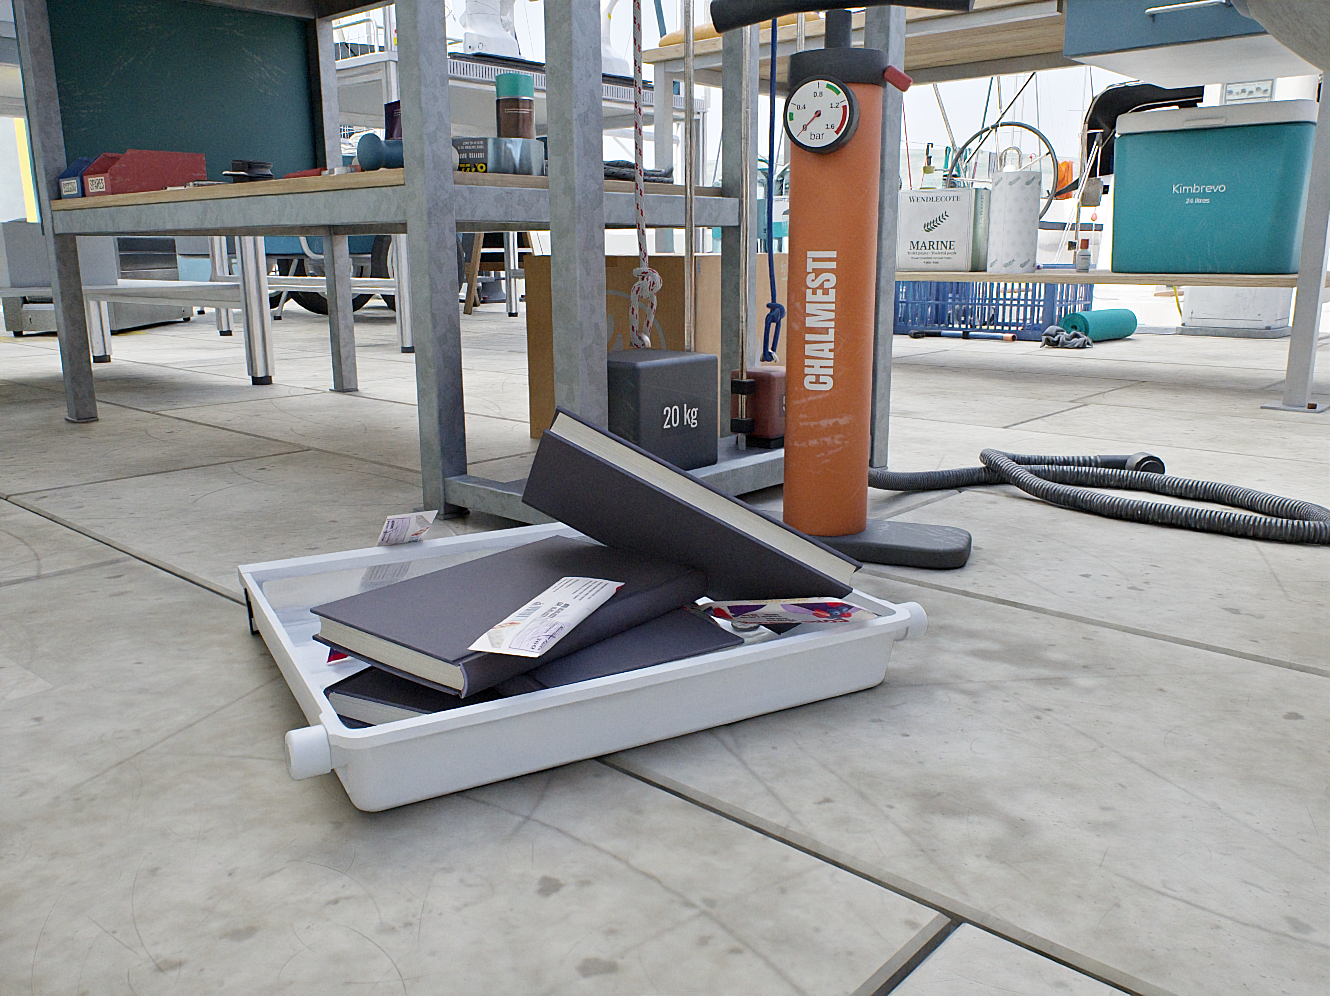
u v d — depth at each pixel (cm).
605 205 139.1
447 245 121.5
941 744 68.9
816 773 65.2
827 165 102.2
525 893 53.3
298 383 259.5
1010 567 106.7
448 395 124.6
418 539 95.5
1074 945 49.0
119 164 176.6
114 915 51.7
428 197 118.7
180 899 52.9
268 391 244.4
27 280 235.8
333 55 227.6
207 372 284.2
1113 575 104.0
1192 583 101.4
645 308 168.8
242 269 250.7
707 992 46.1
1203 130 226.5
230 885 54.1
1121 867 55.2
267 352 255.3
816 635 72.0
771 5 104.0
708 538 75.2
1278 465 155.5
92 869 55.5
